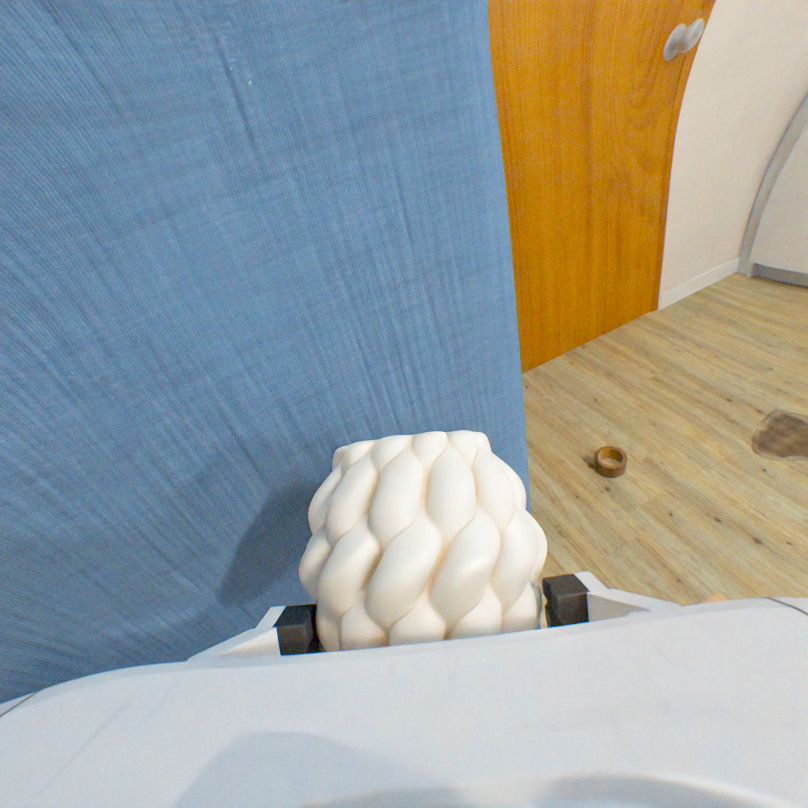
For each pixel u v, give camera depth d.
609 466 1.375
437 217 0.168
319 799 0.055
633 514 1.285
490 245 0.184
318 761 0.061
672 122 1.544
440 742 0.062
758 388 1.536
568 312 1.809
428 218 0.167
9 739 0.081
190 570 0.204
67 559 0.175
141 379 0.150
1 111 0.108
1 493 0.152
